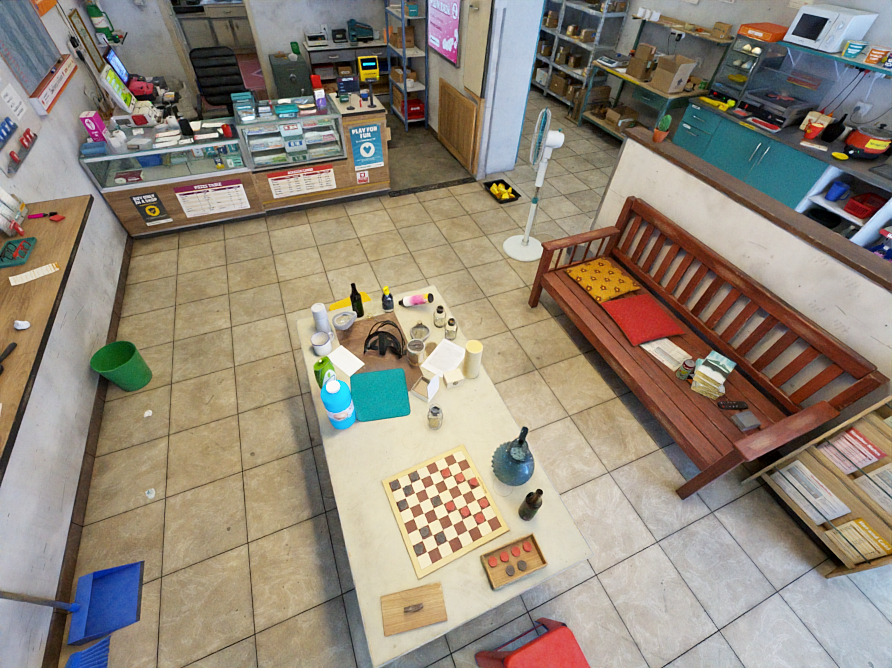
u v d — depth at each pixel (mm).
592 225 3279
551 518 1427
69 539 1920
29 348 1580
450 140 4808
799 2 3624
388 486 1478
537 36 3797
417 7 4543
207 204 3645
